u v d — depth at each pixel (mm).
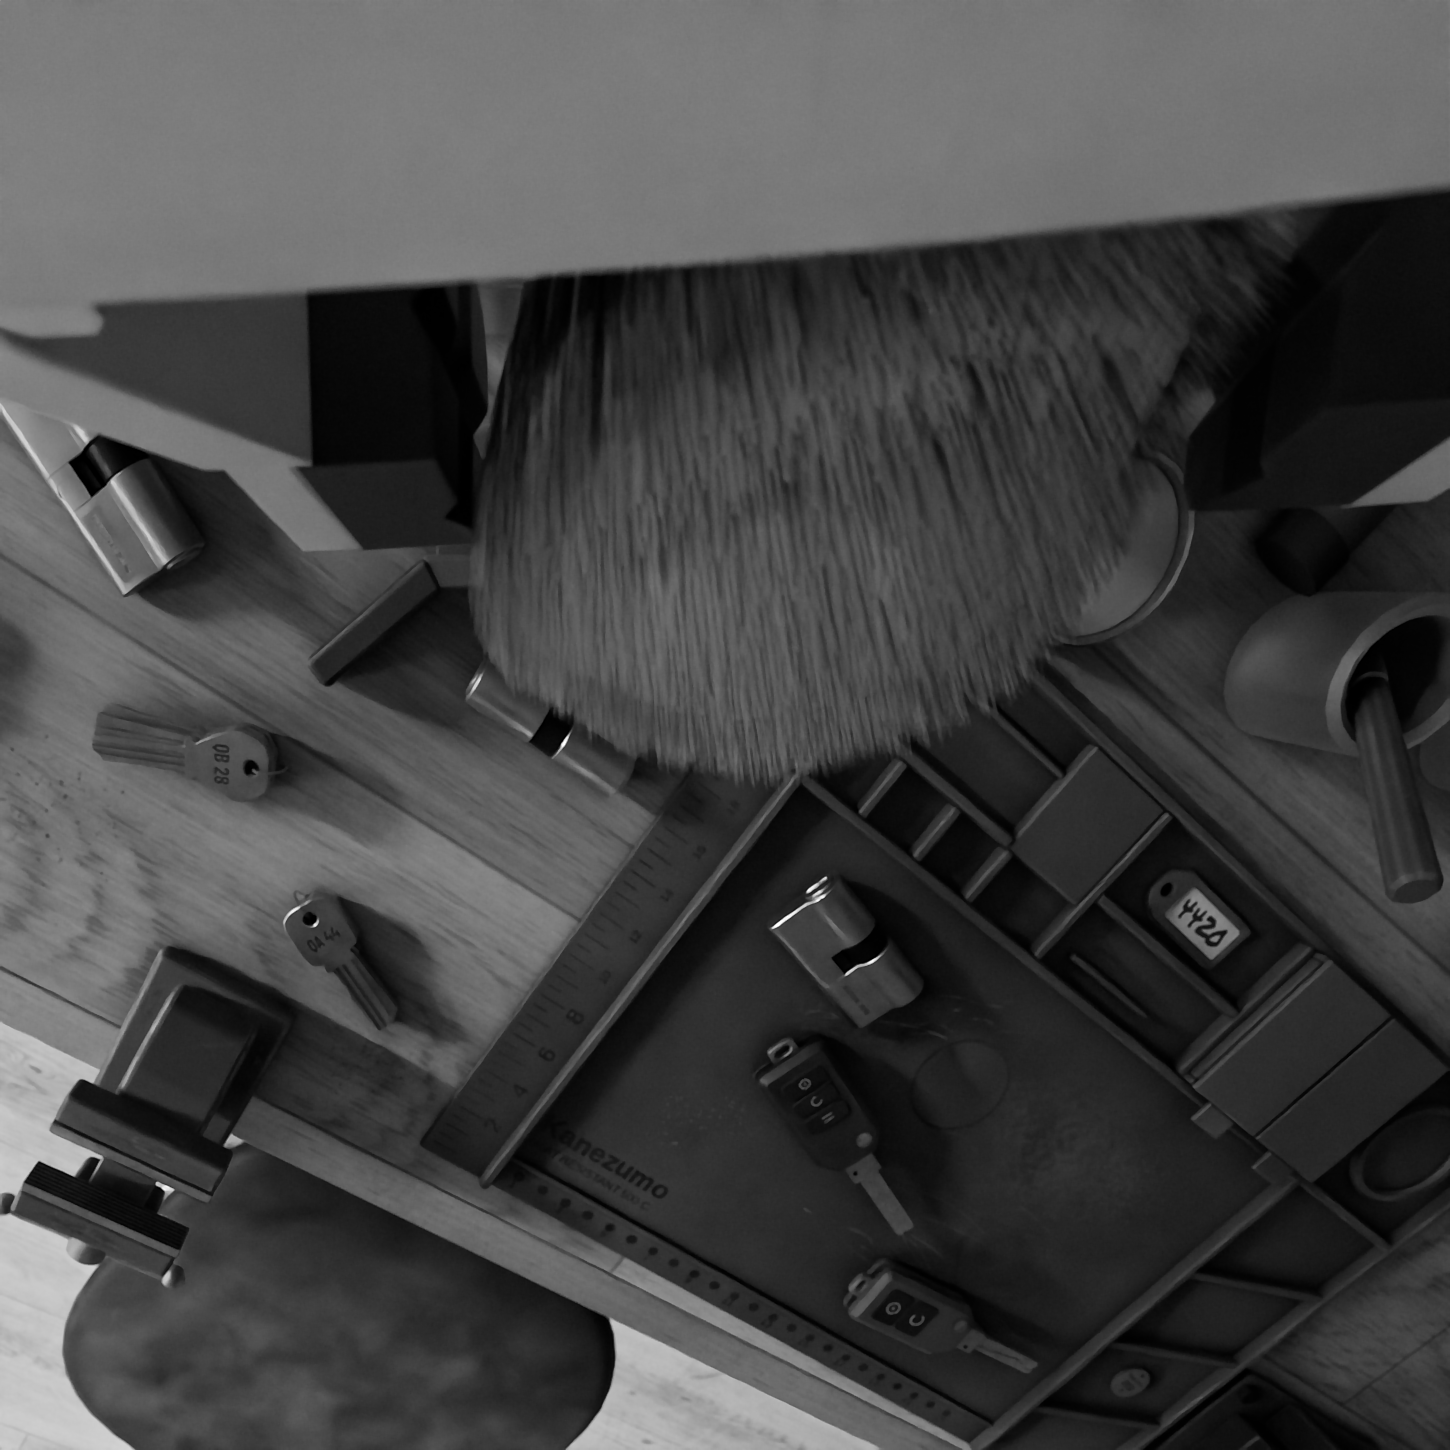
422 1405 909
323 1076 419
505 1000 409
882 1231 476
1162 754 380
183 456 64
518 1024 411
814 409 54
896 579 59
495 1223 461
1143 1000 427
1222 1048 429
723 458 56
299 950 380
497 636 77
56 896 375
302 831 371
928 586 63
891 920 401
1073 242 51
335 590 334
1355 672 336
